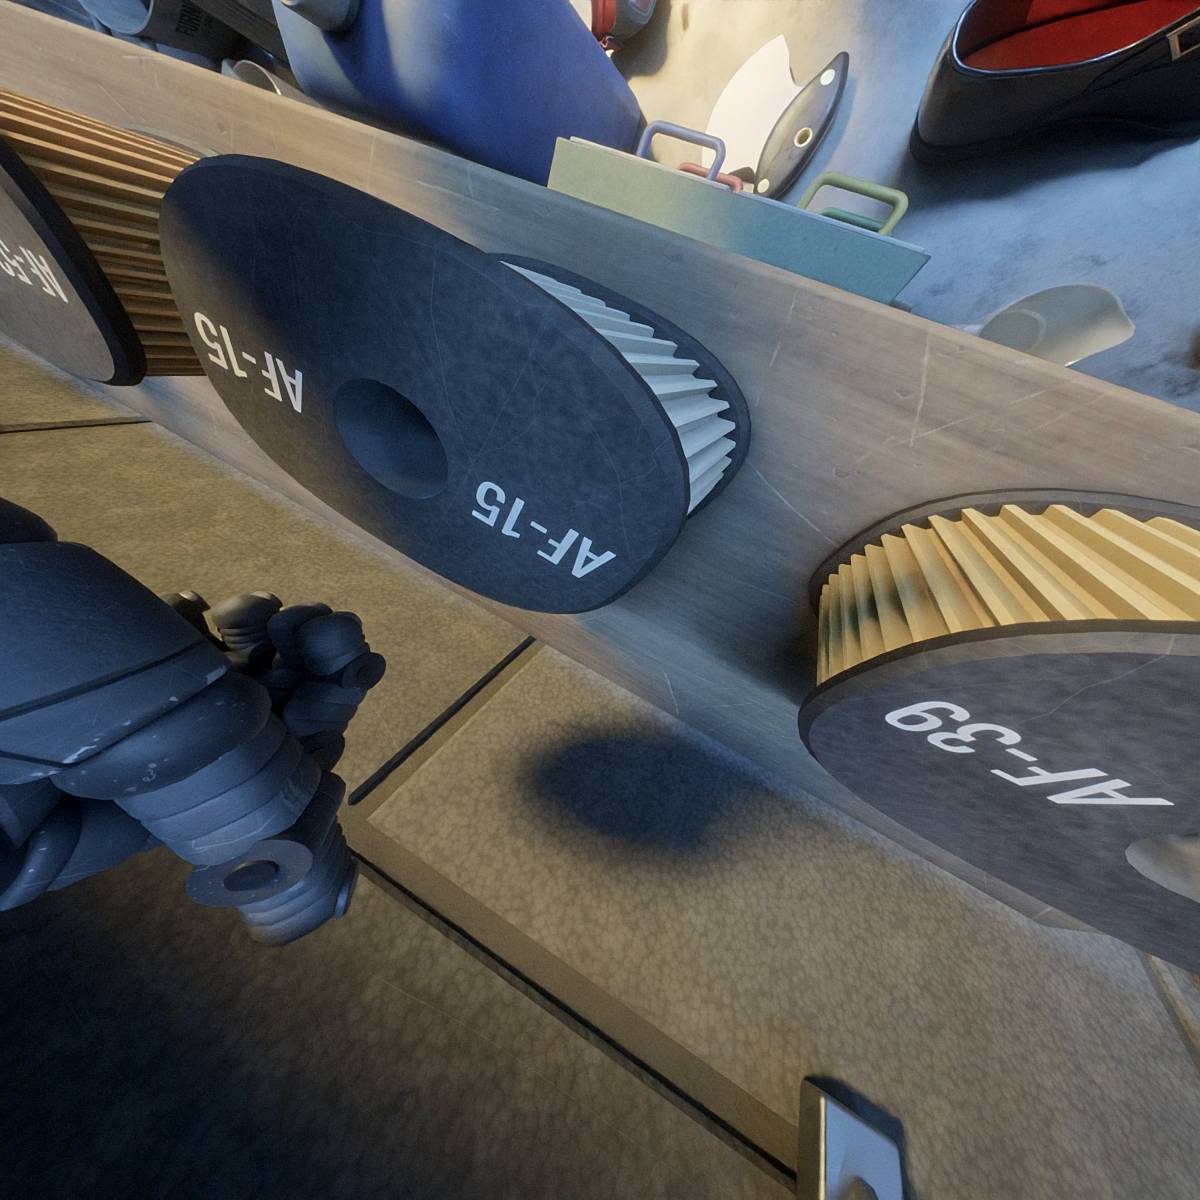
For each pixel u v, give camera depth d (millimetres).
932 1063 140
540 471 62
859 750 71
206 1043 100
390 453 91
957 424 84
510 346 51
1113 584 52
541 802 169
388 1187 93
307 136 106
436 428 67
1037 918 186
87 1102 90
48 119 89
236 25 352
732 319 90
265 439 97
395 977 118
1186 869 62
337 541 255
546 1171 101
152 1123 90
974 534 81
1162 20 213
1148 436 72
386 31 208
